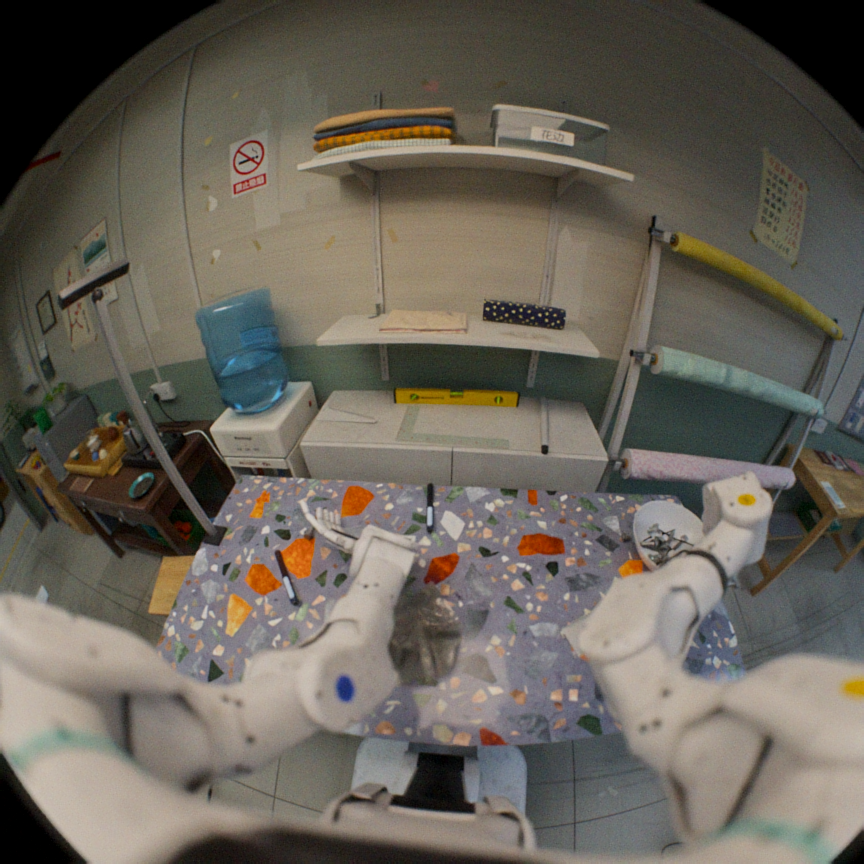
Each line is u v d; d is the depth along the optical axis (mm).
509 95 475
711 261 674
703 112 345
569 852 640
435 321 862
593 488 1057
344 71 381
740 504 349
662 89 336
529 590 691
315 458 1010
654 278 787
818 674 83
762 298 780
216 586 635
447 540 783
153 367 1067
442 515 839
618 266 839
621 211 707
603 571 725
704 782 103
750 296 792
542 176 667
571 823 744
